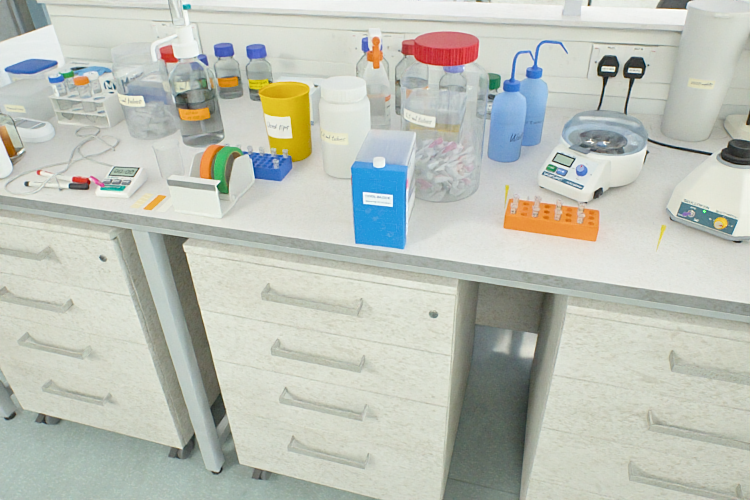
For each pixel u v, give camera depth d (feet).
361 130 3.815
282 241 3.443
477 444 5.668
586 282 3.011
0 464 5.614
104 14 5.712
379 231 3.236
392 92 5.326
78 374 5.152
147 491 5.336
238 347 4.288
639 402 3.501
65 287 4.474
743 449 3.325
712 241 3.262
